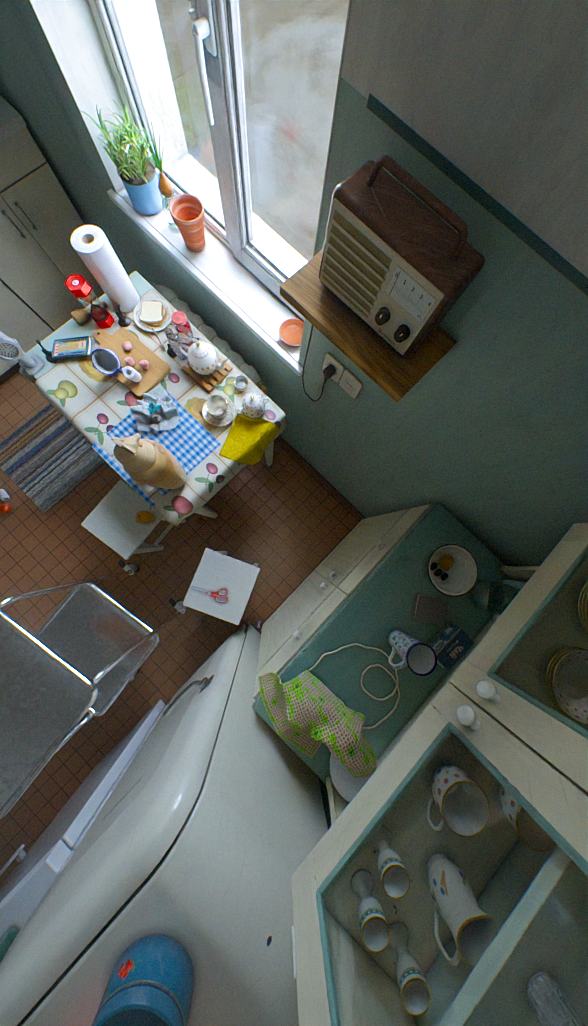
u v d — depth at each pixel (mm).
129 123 868
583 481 554
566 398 469
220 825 530
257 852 540
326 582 1240
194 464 1056
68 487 1745
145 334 1115
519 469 645
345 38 353
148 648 1238
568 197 319
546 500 654
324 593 1134
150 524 1323
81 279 954
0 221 1276
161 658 1653
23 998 431
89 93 838
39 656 808
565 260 356
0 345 894
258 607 1723
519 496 705
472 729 438
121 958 434
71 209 1418
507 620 541
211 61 602
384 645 880
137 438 713
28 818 1511
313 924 402
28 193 1276
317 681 818
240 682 1002
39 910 537
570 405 472
